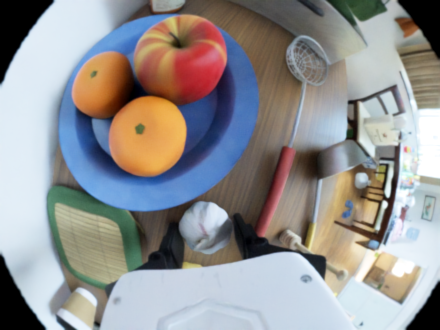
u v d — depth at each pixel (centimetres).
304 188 18.9
